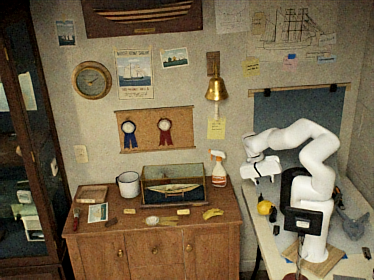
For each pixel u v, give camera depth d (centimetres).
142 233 195.3
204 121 218.5
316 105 214.6
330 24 197.9
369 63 200.8
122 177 220.6
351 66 208.5
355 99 217.1
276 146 159.4
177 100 212.1
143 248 199.7
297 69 207.7
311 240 168.8
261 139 175.5
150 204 206.4
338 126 220.9
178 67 204.0
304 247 173.9
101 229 193.7
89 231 192.9
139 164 228.6
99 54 198.9
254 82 209.7
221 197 212.4
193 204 205.5
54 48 196.4
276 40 200.2
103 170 229.2
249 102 214.7
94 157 225.1
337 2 193.3
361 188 219.2
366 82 205.2
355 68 209.1
